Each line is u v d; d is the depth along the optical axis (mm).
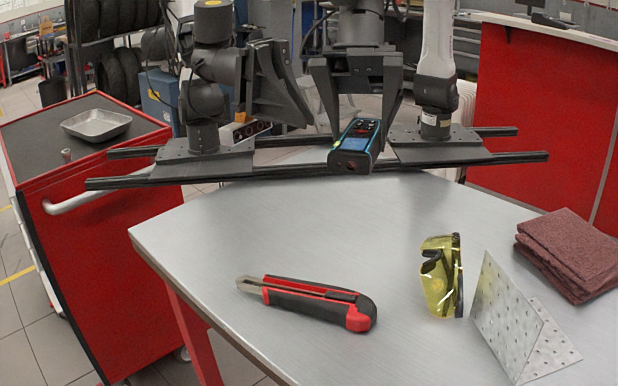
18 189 789
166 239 631
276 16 2983
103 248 1018
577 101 1731
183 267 573
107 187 761
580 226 591
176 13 768
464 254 605
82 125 1108
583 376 390
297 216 696
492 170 2174
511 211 707
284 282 521
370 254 609
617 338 431
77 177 910
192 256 597
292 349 453
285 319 495
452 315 498
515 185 2107
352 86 541
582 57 1640
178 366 1426
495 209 714
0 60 5584
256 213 703
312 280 559
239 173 775
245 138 622
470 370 420
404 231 660
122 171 1006
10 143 1046
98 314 1048
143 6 3478
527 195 2076
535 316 358
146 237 633
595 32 3239
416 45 4626
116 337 1114
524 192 2083
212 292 532
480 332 469
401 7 3810
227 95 2836
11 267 1813
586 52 1618
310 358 442
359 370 427
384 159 838
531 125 1937
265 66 542
